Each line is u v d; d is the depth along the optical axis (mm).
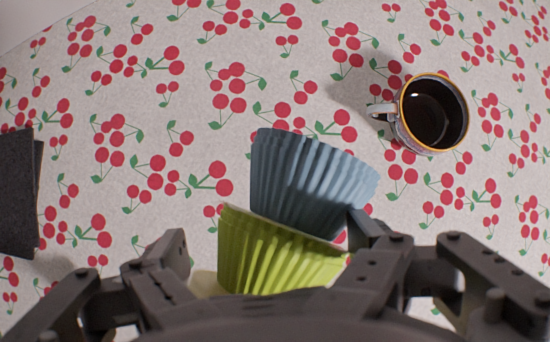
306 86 524
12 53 507
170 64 518
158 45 521
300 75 526
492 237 514
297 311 86
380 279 85
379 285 82
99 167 495
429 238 508
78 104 504
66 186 489
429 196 516
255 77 522
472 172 524
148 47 520
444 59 544
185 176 500
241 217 158
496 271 87
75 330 92
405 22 548
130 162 498
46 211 482
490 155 529
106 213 488
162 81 514
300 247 150
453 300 111
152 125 506
